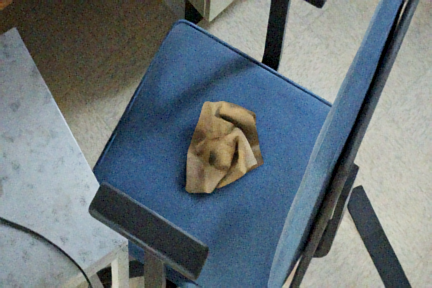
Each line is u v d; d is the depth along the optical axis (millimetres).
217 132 2089
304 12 2859
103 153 2098
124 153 2086
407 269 2532
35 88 1988
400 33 1645
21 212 1870
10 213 1868
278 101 2168
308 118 2152
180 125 2129
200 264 1763
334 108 1568
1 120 1952
